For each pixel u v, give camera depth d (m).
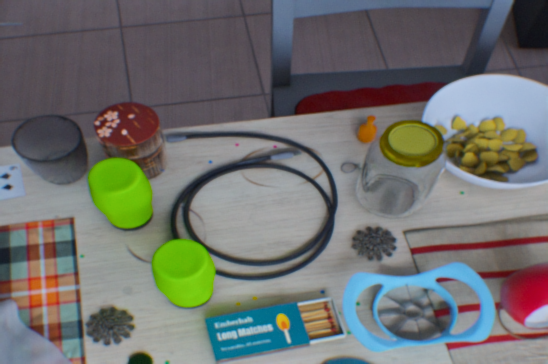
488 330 0.907
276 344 0.922
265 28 2.174
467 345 0.943
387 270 0.998
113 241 1.016
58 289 0.977
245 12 2.206
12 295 0.972
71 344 0.939
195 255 0.862
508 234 1.023
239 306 0.969
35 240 1.014
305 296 0.977
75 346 0.938
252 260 1.003
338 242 1.019
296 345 0.922
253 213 1.041
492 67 2.108
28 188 1.057
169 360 0.932
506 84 1.071
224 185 1.063
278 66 1.450
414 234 1.023
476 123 1.103
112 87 2.057
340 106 1.455
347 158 1.089
